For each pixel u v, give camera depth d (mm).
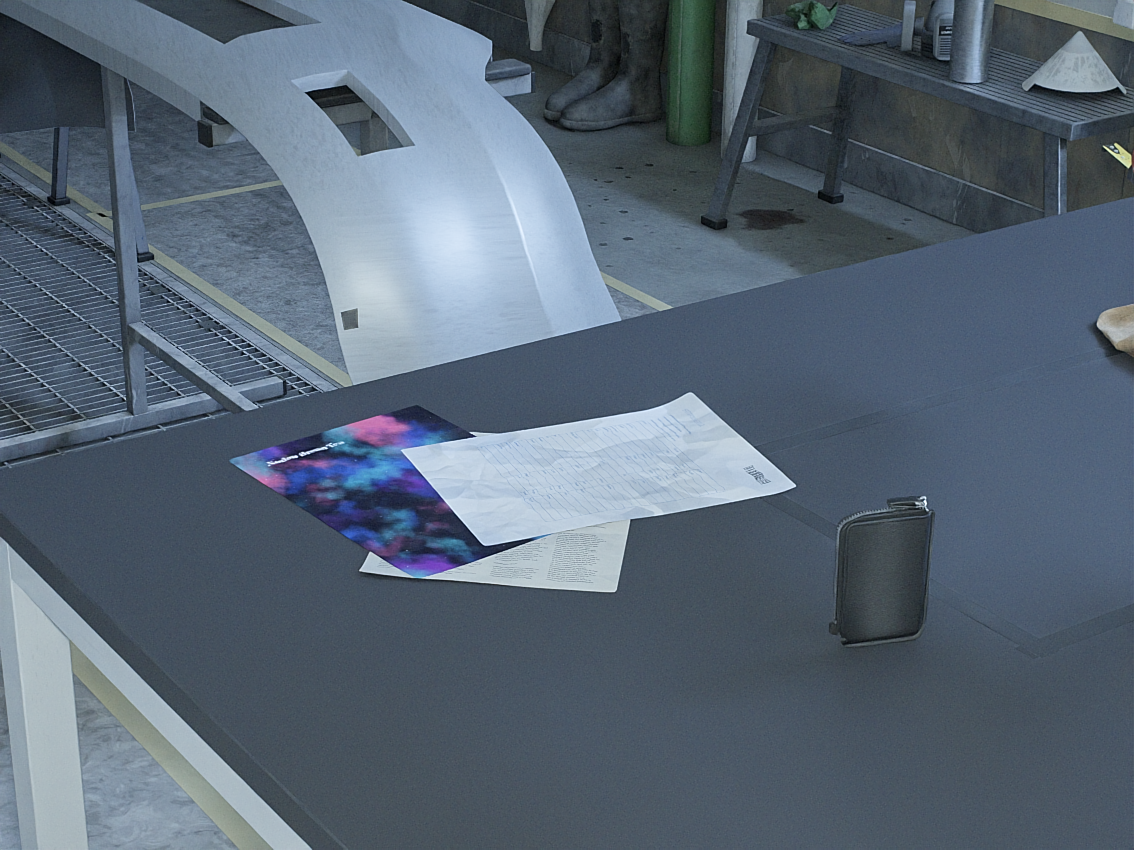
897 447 2044
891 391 2166
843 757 1557
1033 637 1717
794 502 1933
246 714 1600
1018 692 1641
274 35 3064
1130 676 1665
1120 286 2448
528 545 1851
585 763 1546
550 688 1639
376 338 2772
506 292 2834
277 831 1566
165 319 4612
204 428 2065
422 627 1721
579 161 5668
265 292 4760
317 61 2975
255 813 1593
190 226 5157
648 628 1724
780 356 2246
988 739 1581
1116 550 1856
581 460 2006
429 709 1609
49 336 4540
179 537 1858
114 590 1771
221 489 1944
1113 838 1469
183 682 1640
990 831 1475
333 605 1752
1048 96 4414
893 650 1697
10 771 3033
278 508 1911
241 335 4535
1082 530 1890
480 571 1807
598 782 1524
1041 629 1730
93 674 3274
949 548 1856
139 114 6015
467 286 2807
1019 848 1457
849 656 1687
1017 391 2169
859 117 5446
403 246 2771
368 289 2755
